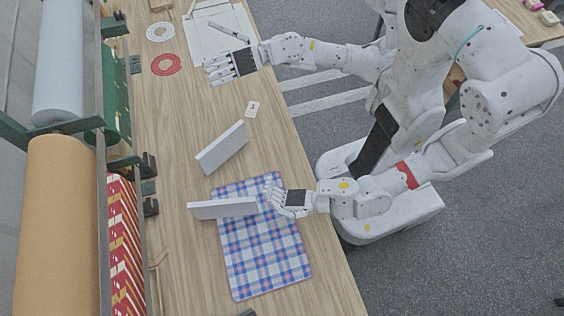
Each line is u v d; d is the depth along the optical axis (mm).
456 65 2061
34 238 551
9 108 945
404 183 845
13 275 788
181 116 1221
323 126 2212
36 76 743
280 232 995
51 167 623
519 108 565
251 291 914
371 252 1796
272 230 998
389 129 1026
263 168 1108
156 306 899
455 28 594
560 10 2750
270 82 1296
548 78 543
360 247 1775
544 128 2174
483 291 1689
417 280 1721
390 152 1153
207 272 945
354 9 2801
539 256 1770
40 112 690
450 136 821
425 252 1791
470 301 1667
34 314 494
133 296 746
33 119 701
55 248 554
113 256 742
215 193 1062
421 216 1521
